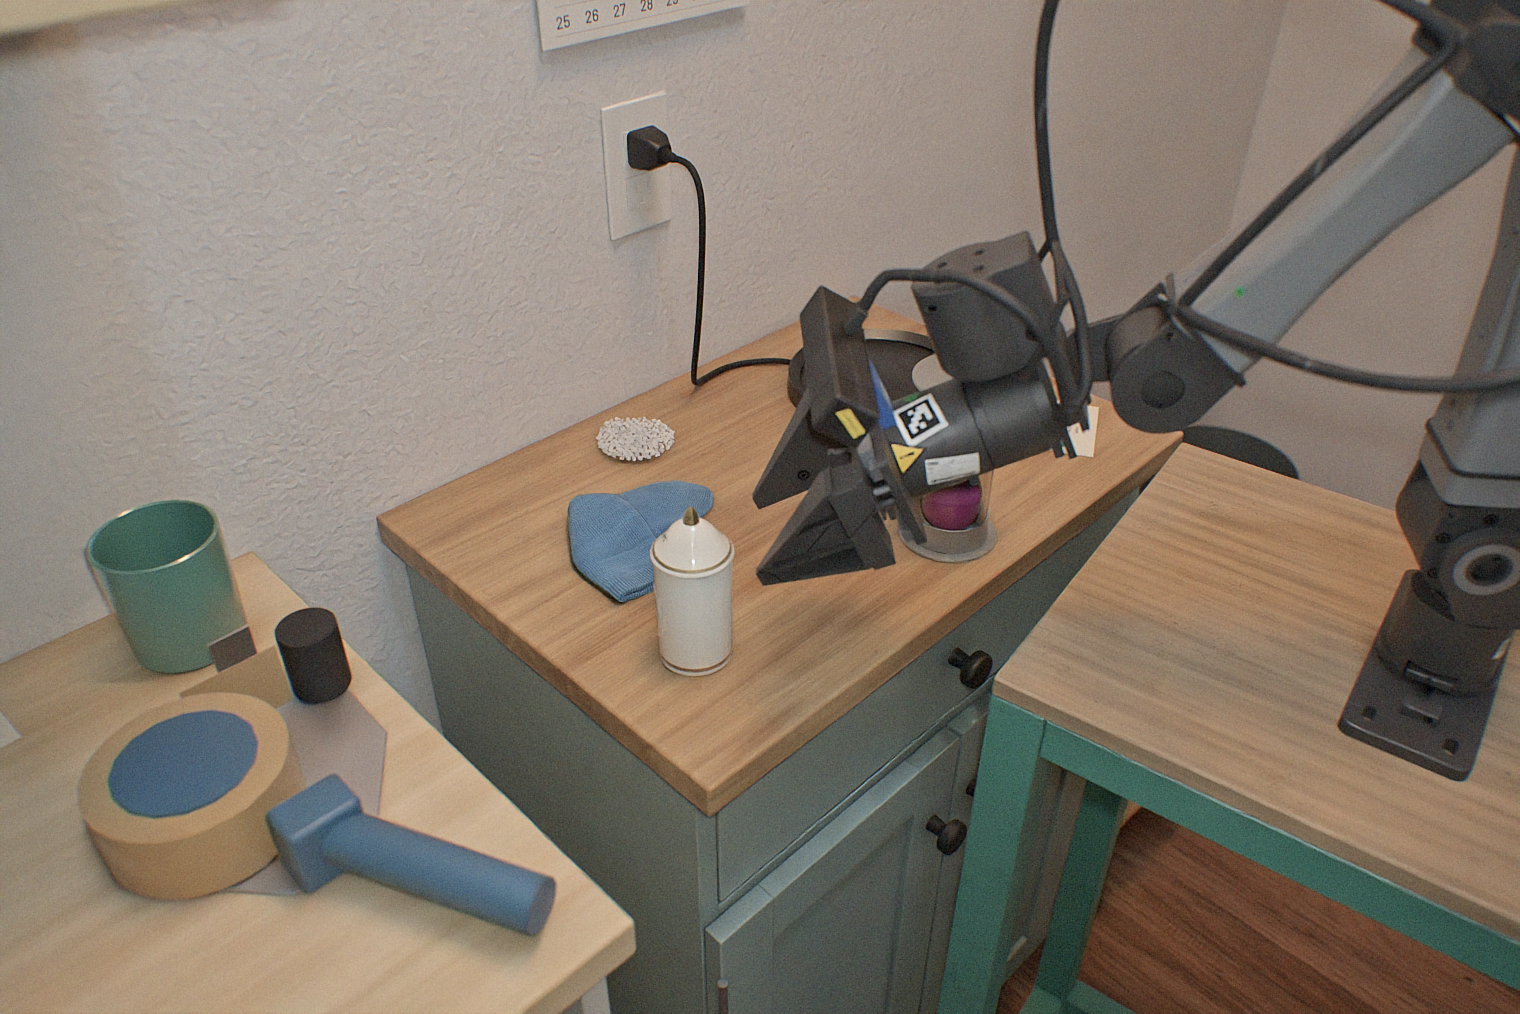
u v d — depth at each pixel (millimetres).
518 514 961
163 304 767
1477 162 558
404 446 954
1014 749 786
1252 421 2124
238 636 735
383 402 921
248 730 665
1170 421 668
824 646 833
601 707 790
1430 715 714
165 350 780
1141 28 1512
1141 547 879
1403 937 1637
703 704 786
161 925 623
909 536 712
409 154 847
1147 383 669
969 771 1059
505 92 882
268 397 849
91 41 674
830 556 729
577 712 850
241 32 730
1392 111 568
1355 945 1626
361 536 961
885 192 1271
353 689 768
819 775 885
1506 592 682
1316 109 1822
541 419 1050
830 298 713
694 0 963
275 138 773
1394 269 1838
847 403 629
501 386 1000
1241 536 890
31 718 745
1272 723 732
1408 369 1886
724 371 1158
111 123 699
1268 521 906
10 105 659
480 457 1017
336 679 752
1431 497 701
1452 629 717
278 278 816
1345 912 1670
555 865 656
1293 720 734
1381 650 766
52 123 677
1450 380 498
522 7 862
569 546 926
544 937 619
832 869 930
